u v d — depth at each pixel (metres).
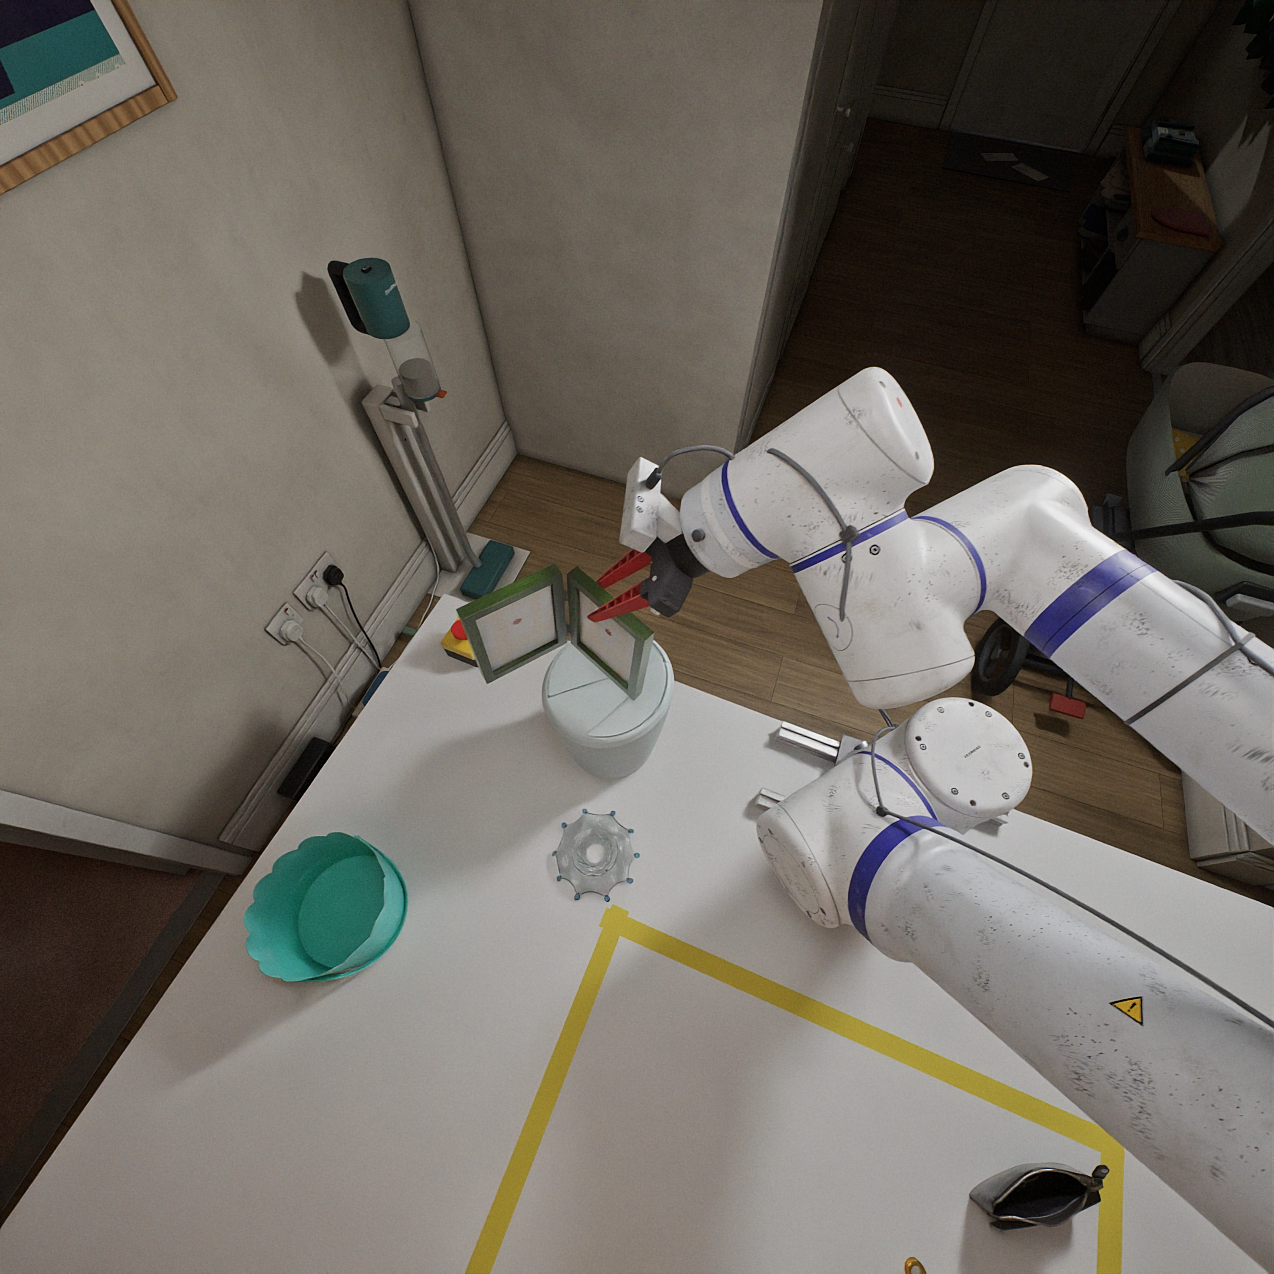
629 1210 0.753
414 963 0.882
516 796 1.007
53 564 0.973
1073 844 0.990
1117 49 3.489
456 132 1.479
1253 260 2.337
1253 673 0.387
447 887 0.935
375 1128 0.787
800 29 1.120
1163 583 0.431
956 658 0.445
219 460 1.198
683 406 1.950
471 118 1.441
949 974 0.538
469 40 1.310
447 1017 0.850
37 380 0.879
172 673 1.244
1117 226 2.800
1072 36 3.503
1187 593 0.429
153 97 0.891
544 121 1.393
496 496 2.321
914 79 3.881
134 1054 0.820
